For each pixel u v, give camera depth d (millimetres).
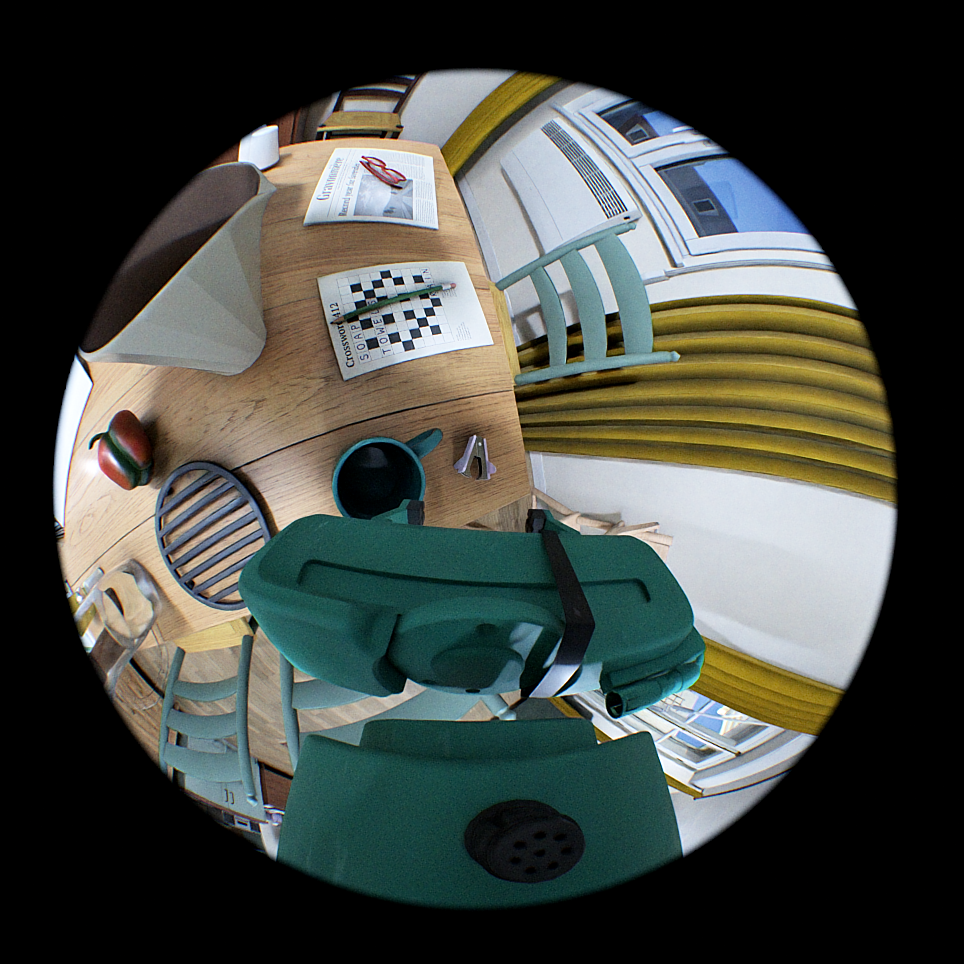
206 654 502
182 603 124
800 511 255
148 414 80
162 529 104
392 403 253
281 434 194
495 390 320
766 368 214
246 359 138
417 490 209
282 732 715
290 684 259
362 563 85
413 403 266
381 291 209
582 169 248
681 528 715
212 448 149
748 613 439
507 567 92
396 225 186
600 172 227
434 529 113
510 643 59
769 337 167
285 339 172
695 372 408
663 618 63
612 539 114
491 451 334
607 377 645
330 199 115
